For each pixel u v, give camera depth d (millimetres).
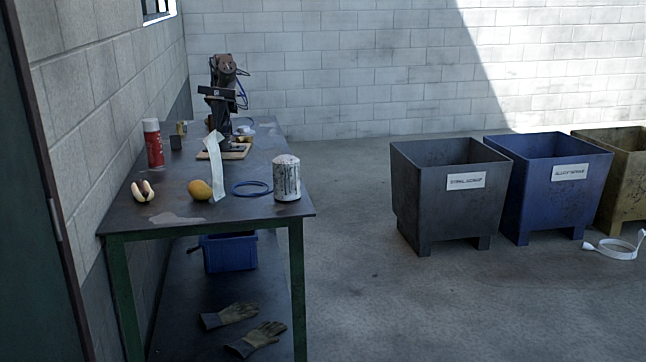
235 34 5000
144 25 2766
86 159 1469
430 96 5640
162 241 2681
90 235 1445
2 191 934
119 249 1547
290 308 2243
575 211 3117
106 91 1759
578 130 3519
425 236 2974
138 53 2420
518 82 5787
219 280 2472
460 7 5340
